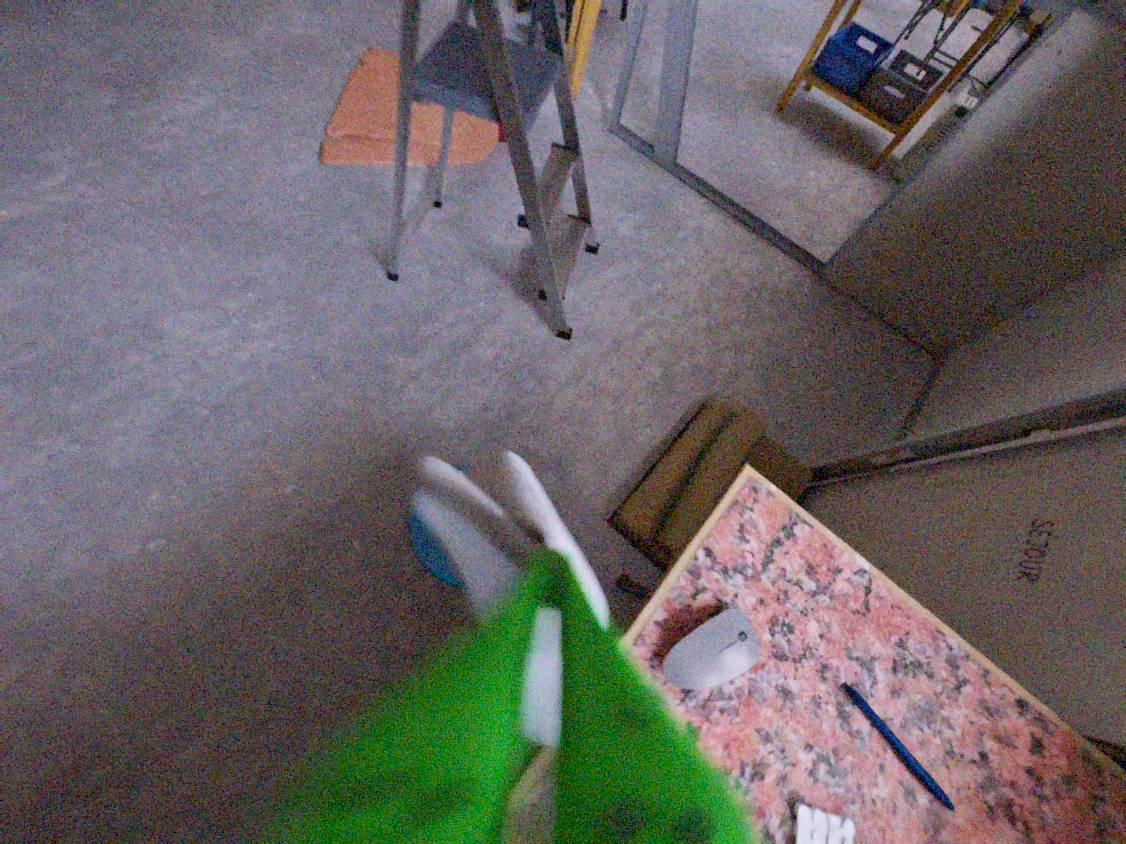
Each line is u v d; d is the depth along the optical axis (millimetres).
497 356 1430
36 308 1268
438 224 1633
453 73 974
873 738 423
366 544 1133
